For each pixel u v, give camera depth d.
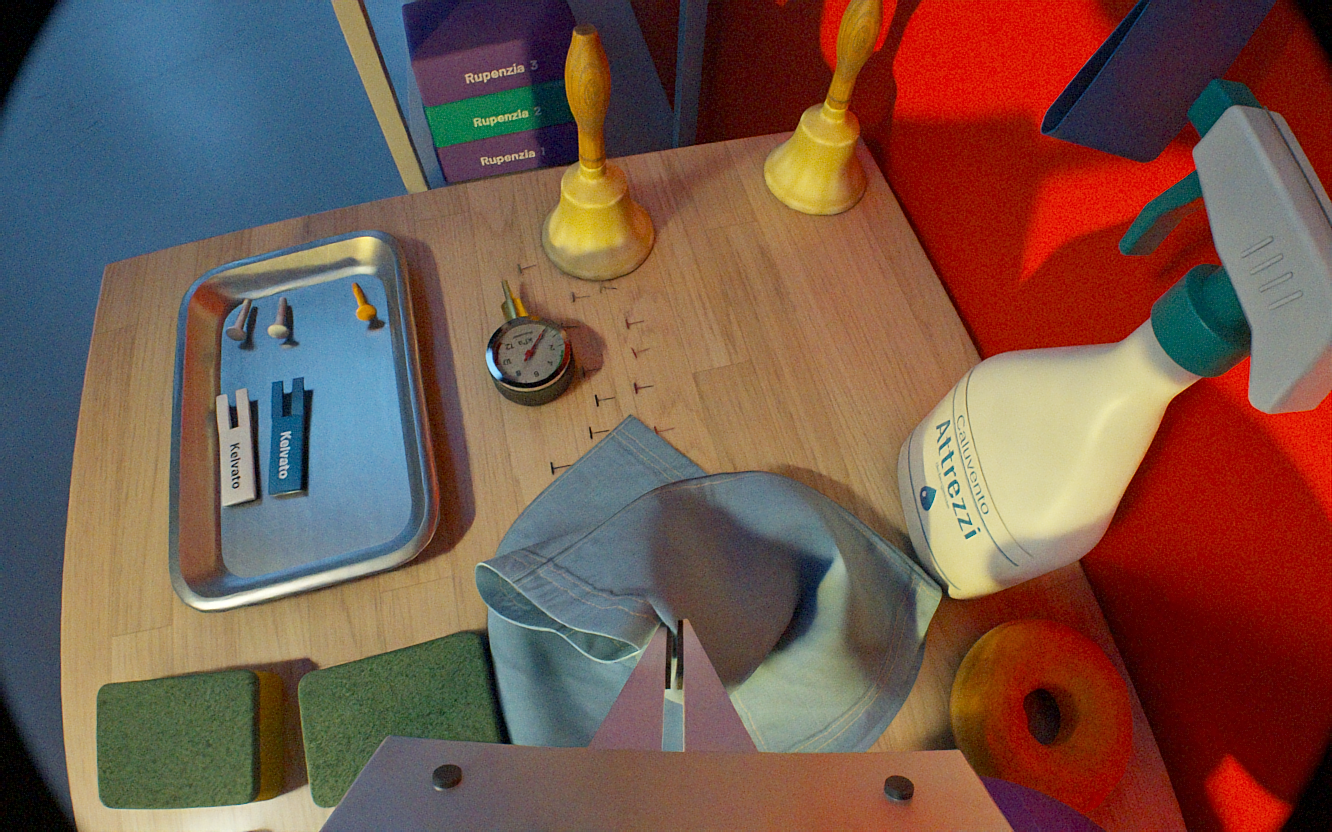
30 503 1.235
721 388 0.418
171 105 1.788
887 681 0.335
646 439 0.397
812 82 0.620
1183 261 0.283
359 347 0.416
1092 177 0.325
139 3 2.048
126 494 0.365
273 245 0.452
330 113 1.779
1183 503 0.309
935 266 0.491
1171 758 0.337
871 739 0.329
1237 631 0.285
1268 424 0.255
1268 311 0.160
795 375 0.425
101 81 1.847
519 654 0.314
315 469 0.378
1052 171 0.353
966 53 0.397
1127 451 0.232
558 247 0.446
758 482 0.350
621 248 0.443
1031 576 0.298
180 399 0.371
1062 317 0.372
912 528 0.369
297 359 0.410
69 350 1.406
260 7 2.013
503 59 0.829
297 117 1.769
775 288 0.455
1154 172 0.287
